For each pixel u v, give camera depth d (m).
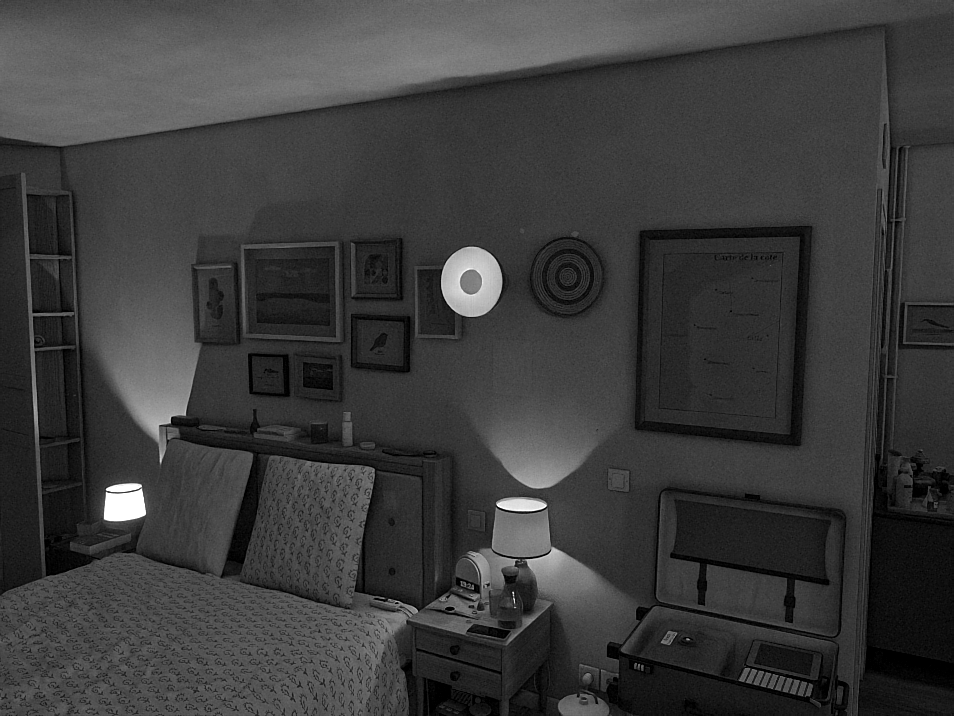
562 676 3.021
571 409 2.912
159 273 4.000
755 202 2.529
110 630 2.755
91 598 3.039
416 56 2.631
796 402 2.489
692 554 2.685
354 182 3.331
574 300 2.855
